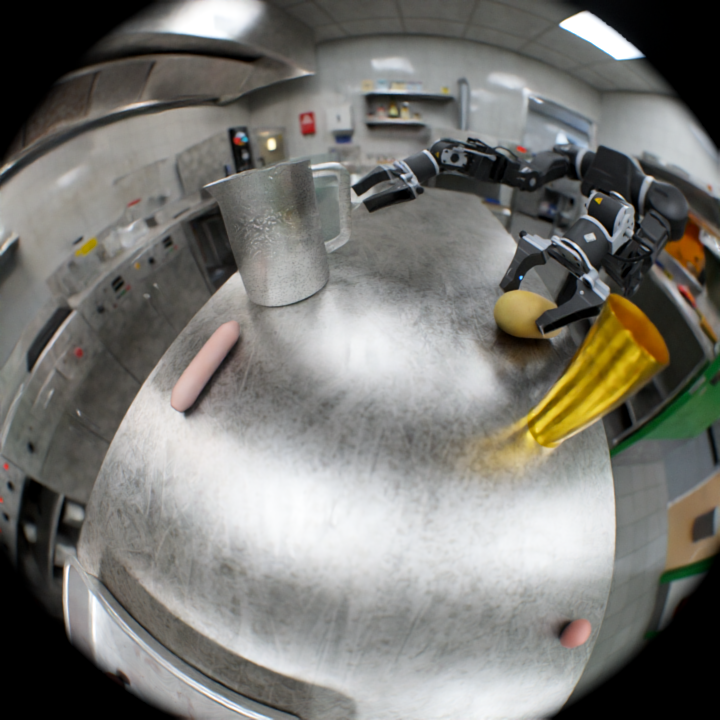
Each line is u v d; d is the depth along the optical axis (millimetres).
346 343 272
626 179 175
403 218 558
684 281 493
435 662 62
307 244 282
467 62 949
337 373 245
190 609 81
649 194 138
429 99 1460
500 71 903
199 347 280
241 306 333
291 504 161
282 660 64
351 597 111
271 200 217
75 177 412
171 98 705
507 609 85
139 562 97
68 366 494
